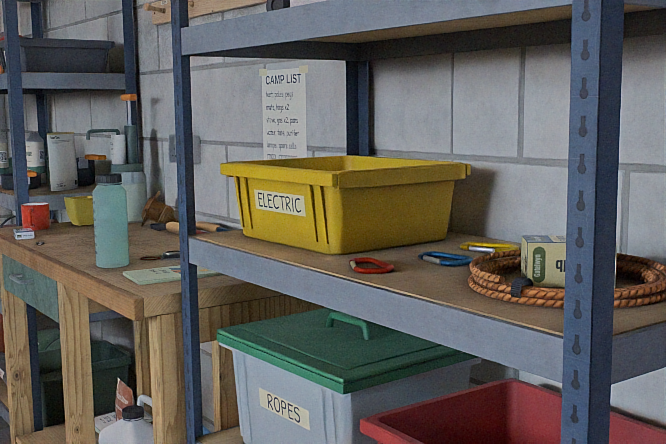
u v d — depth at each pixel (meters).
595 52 0.824
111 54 3.098
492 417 1.452
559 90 1.444
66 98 3.554
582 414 0.877
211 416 2.680
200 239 1.601
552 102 1.458
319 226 1.405
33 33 3.680
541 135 1.485
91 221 2.666
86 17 3.273
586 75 0.835
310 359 1.444
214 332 1.741
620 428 1.292
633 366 0.913
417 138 1.754
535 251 1.125
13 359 2.665
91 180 3.104
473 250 1.423
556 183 1.467
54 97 3.692
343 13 1.156
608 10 0.820
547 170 1.481
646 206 1.326
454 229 1.688
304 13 1.233
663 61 1.279
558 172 1.461
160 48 2.745
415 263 1.320
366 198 1.400
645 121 1.314
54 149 2.864
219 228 2.405
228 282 1.772
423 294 1.103
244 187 1.564
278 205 1.493
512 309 1.016
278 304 1.828
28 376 2.699
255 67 2.265
